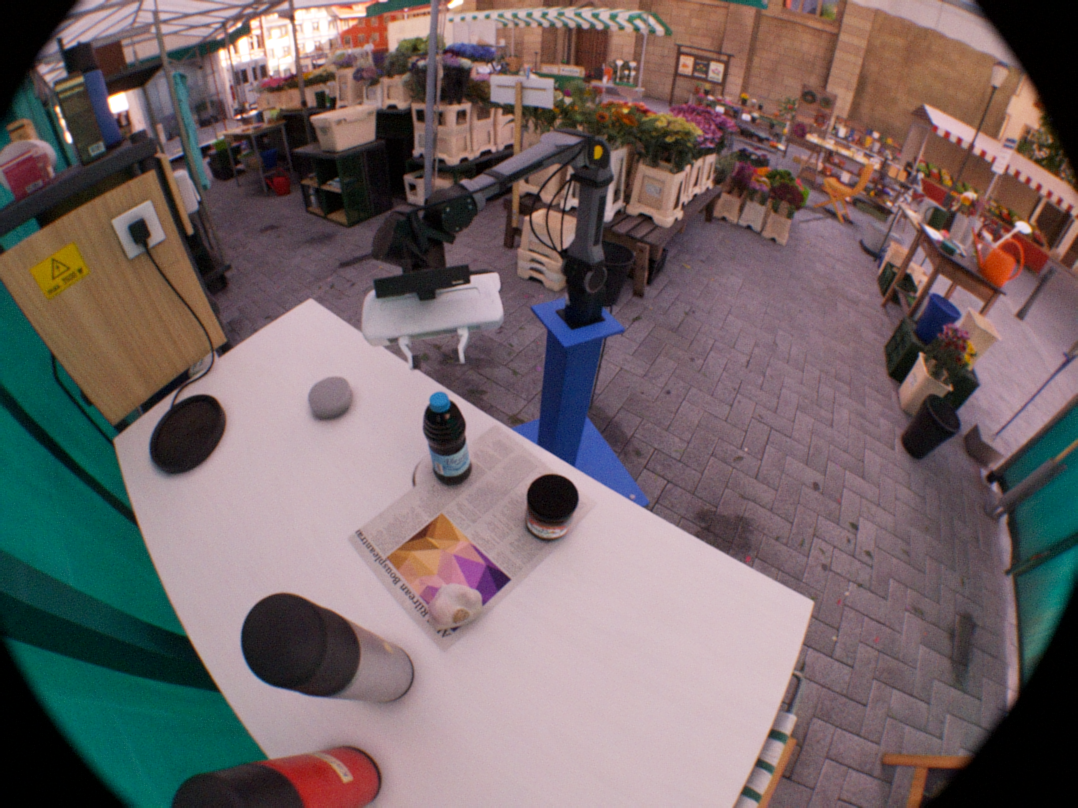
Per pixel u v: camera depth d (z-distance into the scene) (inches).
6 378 17.02
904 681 30.94
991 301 58.21
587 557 20.05
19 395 18.30
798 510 52.64
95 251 17.07
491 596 18.38
